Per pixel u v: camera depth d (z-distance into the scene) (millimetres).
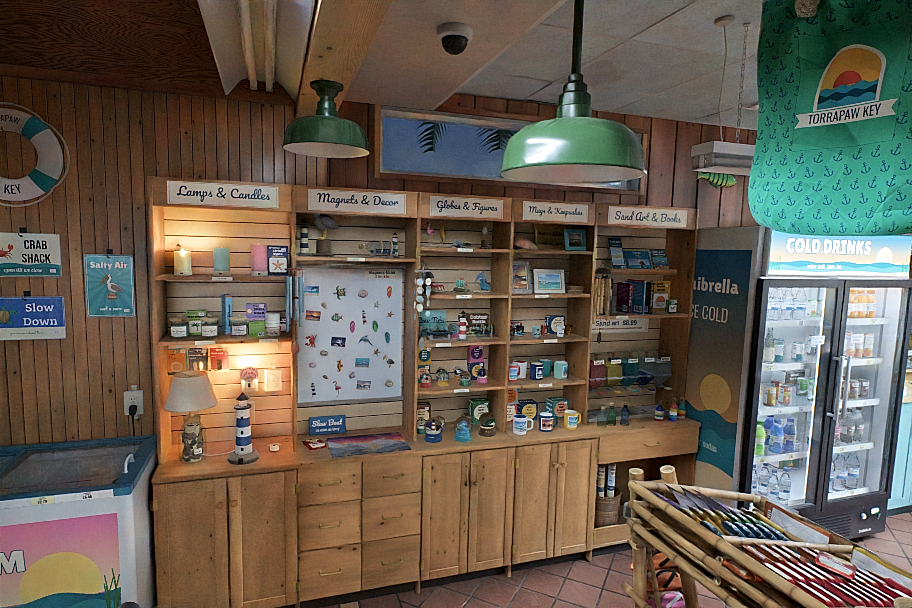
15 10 2121
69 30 2233
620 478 3688
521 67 2591
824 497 3283
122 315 2599
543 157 1110
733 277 3114
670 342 3559
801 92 989
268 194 2523
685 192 3608
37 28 2206
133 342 2648
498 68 2614
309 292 2864
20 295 2478
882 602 1298
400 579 2798
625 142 1109
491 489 2917
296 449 2697
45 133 2393
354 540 2693
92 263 2532
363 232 2939
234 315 2774
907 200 874
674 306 3427
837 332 3159
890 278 3287
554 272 3155
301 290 2496
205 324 2613
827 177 965
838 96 939
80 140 2485
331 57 1750
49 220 2481
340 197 2630
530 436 3013
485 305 3220
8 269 2433
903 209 881
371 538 2721
